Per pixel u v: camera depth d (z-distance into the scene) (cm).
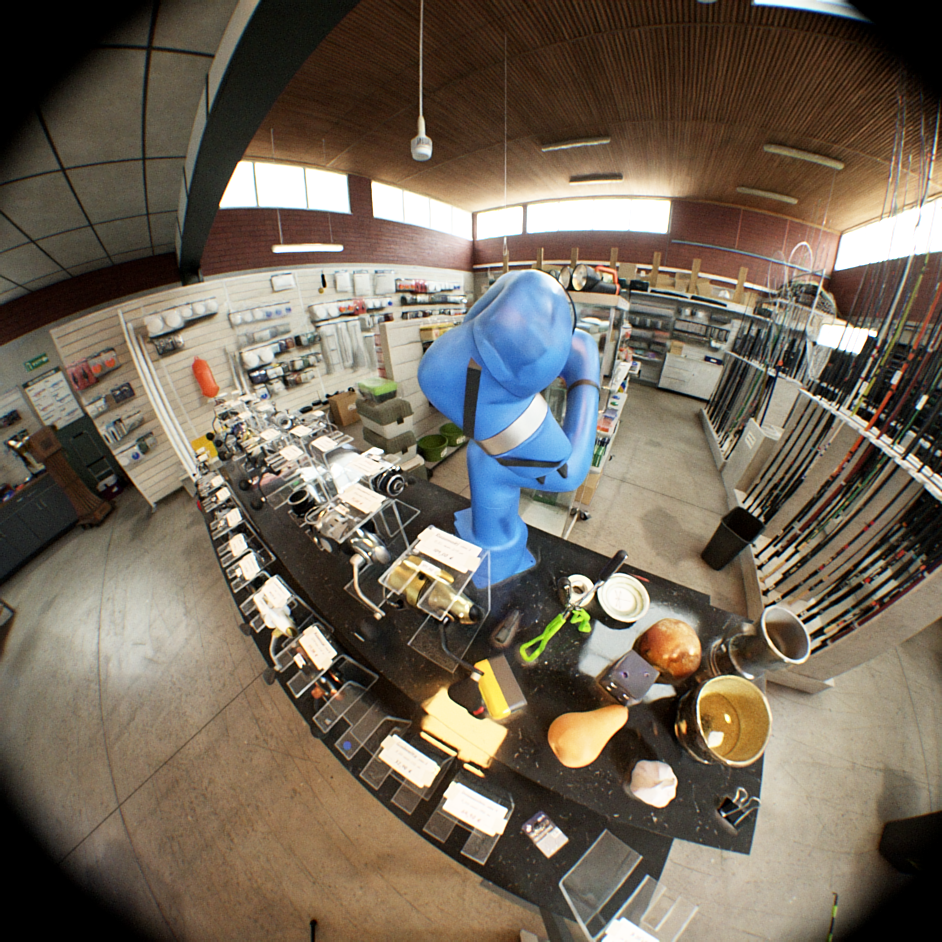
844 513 149.2
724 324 383.2
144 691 60.6
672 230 430.4
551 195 501.0
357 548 36.0
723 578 139.7
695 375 437.1
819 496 105.3
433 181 425.3
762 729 16.3
